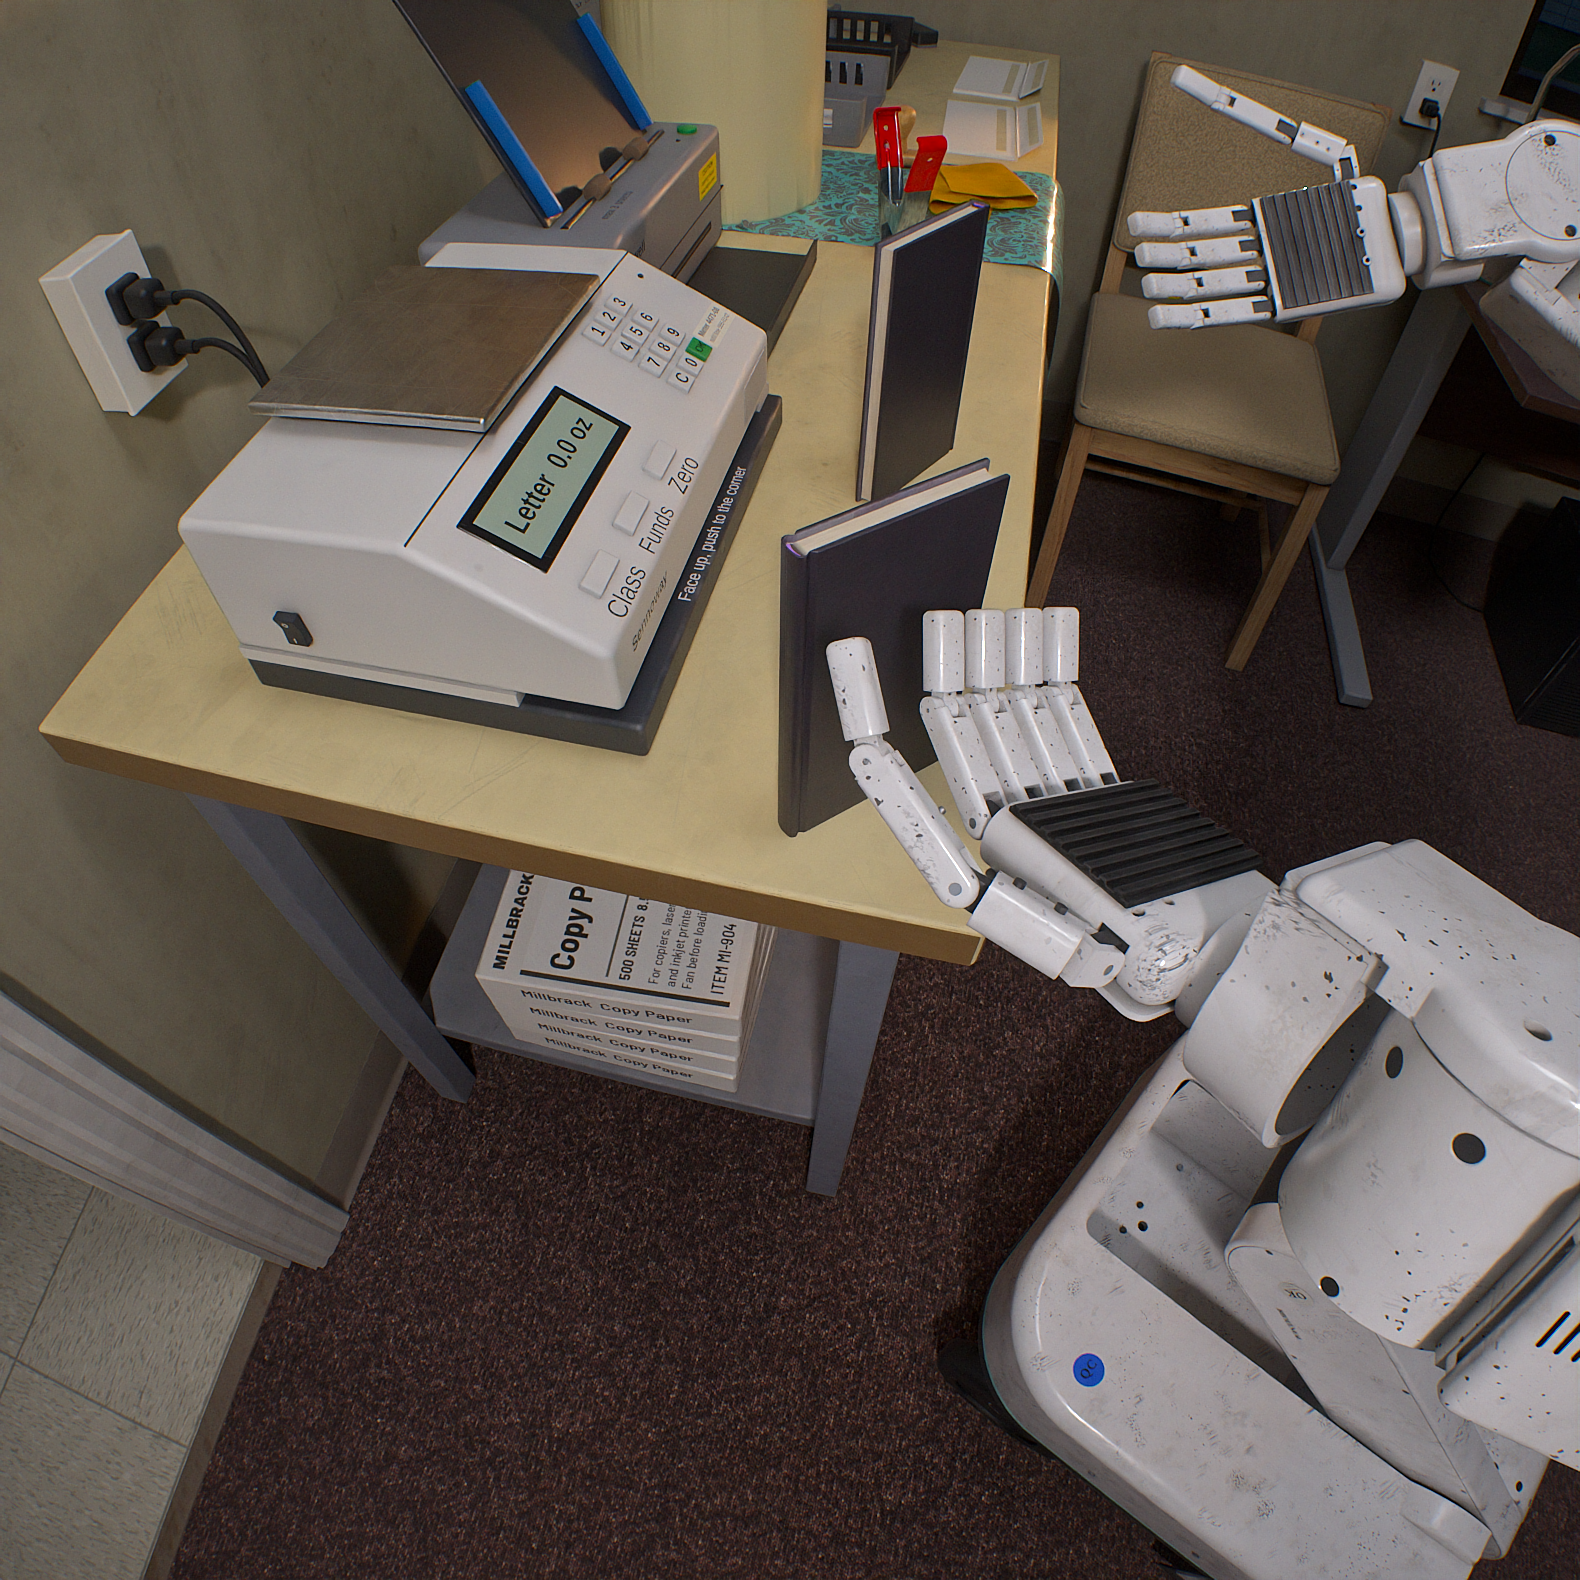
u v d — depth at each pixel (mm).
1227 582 1935
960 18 1520
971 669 359
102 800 708
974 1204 1232
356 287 884
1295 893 237
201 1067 887
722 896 533
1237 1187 1017
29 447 567
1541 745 1699
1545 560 1674
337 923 890
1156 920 280
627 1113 1301
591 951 993
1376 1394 670
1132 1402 769
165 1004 822
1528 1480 703
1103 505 2069
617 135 806
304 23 691
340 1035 1157
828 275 926
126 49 533
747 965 987
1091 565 1951
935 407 686
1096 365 1539
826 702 456
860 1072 822
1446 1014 196
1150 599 1896
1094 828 318
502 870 1288
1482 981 199
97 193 556
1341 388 1909
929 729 353
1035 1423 829
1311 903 230
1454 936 215
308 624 527
